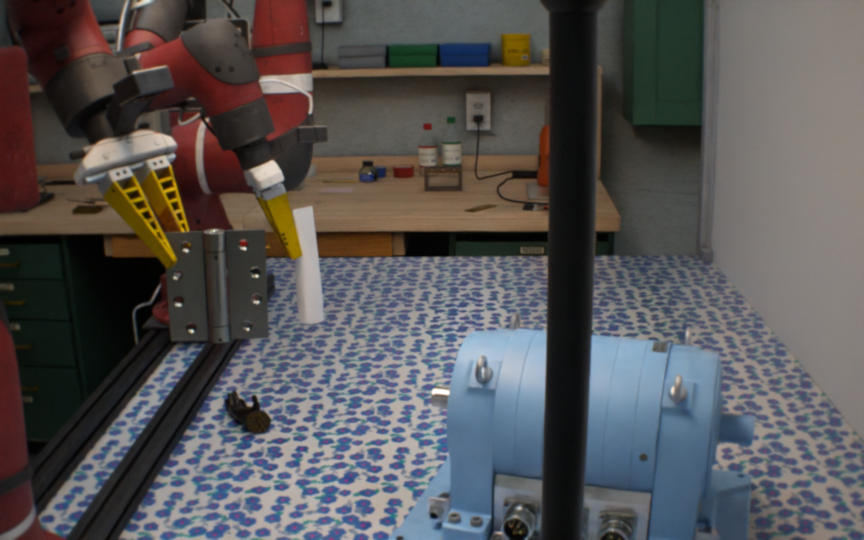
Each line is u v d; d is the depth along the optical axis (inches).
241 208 102.00
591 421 38.72
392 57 111.22
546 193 104.37
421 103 118.91
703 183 85.62
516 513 40.06
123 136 35.49
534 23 114.92
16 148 33.26
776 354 63.72
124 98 33.47
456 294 78.91
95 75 34.97
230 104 48.40
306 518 45.03
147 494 47.16
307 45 61.26
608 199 102.31
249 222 97.47
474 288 80.39
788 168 64.01
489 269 85.79
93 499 43.49
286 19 59.83
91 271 108.24
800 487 45.85
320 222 96.89
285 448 52.36
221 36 47.70
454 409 40.97
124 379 58.16
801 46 59.95
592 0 12.44
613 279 81.94
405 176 116.23
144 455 48.11
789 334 64.15
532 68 109.57
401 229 96.45
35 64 35.17
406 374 62.53
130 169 35.71
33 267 101.81
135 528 43.87
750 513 43.81
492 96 117.97
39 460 47.26
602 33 114.58
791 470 47.66
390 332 70.40
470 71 110.24
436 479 47.70
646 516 39.06
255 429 53.83
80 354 105.31
